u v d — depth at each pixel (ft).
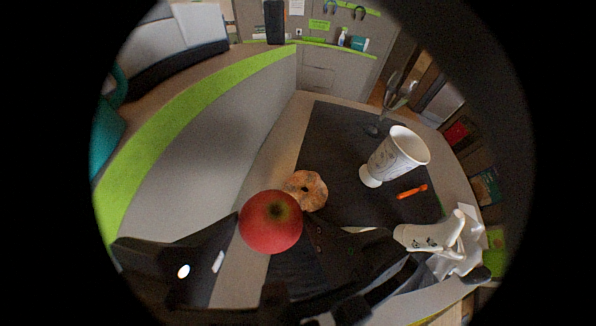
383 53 3.945
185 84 0.267
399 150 0.454
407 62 8.026
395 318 0.334
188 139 0.303
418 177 0.927
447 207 0.776
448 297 0.344
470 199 0.855
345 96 5.045
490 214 2.030
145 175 0.172
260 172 0.779
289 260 0.514
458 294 0.334
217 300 0.326
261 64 0.601
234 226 0.268
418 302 0.373
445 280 0.427
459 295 0.326
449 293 0.361
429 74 5.742
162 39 0.193
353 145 1.034
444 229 0.337
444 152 1.261
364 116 1.357
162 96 0.222
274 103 0.974
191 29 0.290
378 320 0.340
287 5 2.796
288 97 1.320
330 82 4.584
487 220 2.083
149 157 0.179
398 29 2.900
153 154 0.190
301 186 0.698
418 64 9.293
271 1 0.502
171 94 0.227
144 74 0.198
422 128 1.504
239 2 2.471
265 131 0.933
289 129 1.053
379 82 10.912
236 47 0.785
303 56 3.772
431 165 1.055
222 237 0.203
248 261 0.480
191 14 0.236
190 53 0.362
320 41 3.398
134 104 0.199
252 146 0.775
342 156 0.945
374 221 0.677
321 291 0.440
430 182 0.913
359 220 0.674
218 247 0.183
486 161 2.567
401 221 0.687
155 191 0.201
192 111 0.292
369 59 3.463
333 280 0.200
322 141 1.012
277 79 0.892
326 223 0.286
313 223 0.303
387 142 0.532
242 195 0.673
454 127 3.569
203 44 0.411
